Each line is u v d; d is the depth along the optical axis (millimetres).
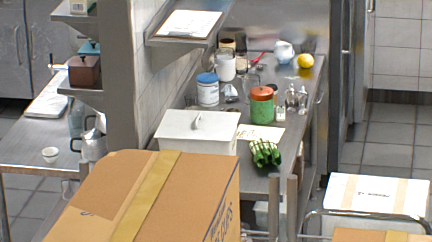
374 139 6657
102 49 4240
